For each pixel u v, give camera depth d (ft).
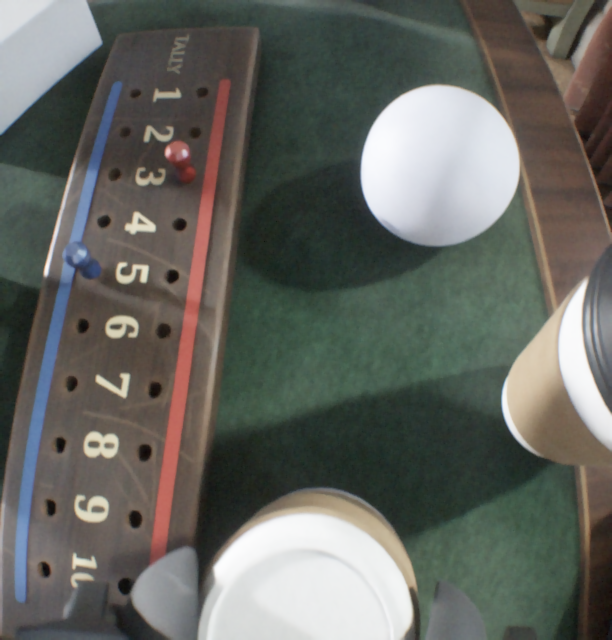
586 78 3.254
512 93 0.850
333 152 0.818
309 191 0.797
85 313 0.685
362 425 0.686
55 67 0.856
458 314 0.730
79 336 0.675
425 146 0.605
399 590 0.309
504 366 0.705
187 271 0.699
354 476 0.667
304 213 0.786
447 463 0.669
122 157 0.759
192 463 0.622
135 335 0.672
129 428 0.637
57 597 0.576
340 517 0.372
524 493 0.653
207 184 0.738
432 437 0.679
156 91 0.794
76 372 0.661
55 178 0.820
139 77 0.807
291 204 0.791
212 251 0.707
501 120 0.627
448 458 0.670
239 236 0.777
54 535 0.599
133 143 0.766
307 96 0.853
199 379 0.653
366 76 0.863
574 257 0.752
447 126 0.598
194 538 0.602
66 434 0.637
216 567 0.325
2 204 0.810
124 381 0.654
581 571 0.617
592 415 0.419
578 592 0.607
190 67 0.809
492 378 0.701
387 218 0.691
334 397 0.699
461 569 0.628
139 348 0.668
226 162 0.750
